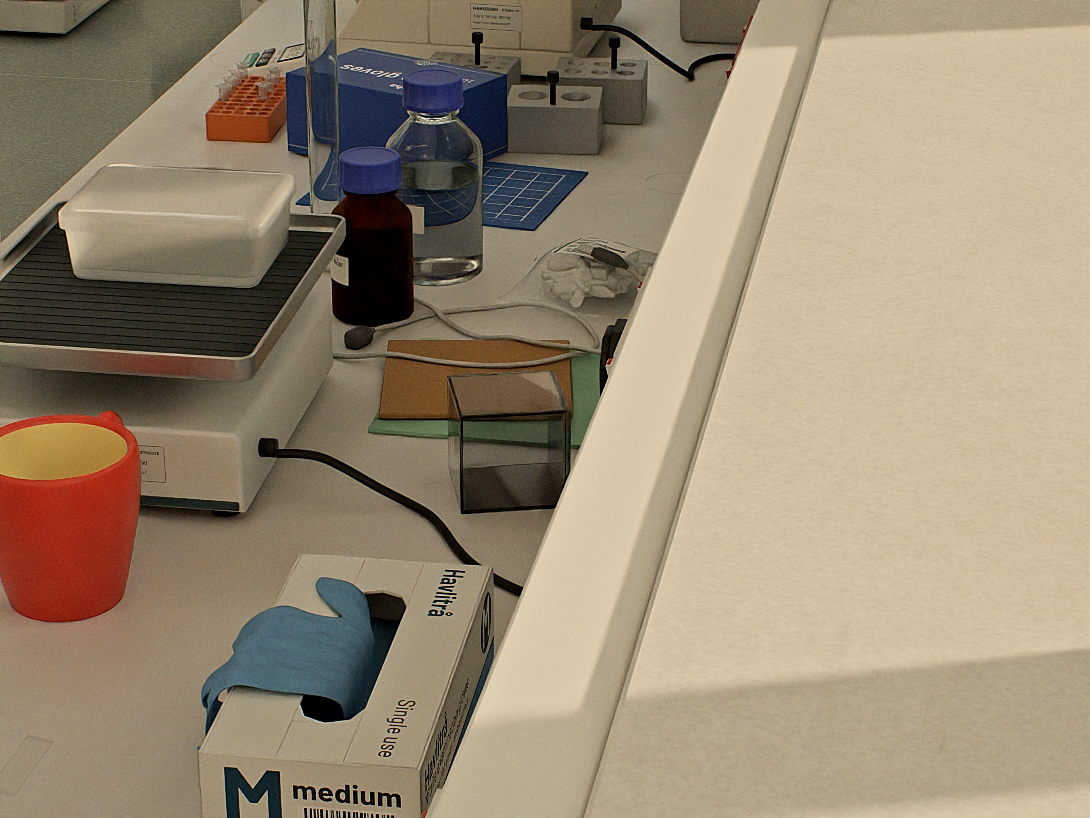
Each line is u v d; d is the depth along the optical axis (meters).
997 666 1.086
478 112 2.513
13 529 1.627
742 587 1.152
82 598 1.660
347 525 1.801
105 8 6.548
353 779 1.390
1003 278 1.513
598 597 1.153
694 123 2.670
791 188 1.663
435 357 2.057
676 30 3.005
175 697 1.580
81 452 1.708
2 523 1.629
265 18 3.050
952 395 1.352
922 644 1.104
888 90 1.867
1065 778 1.004
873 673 1.080
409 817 1.395
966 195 1.651
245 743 1.407
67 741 1.532
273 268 1.931
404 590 1.573
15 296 1.874
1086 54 1.959
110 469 1.629
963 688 1.069
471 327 2.144
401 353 2.052
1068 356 1.402
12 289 1.888
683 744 1.027
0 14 6.261
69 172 5.331
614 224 2.381
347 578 1.588
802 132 1.773
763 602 1.139
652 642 1.105
